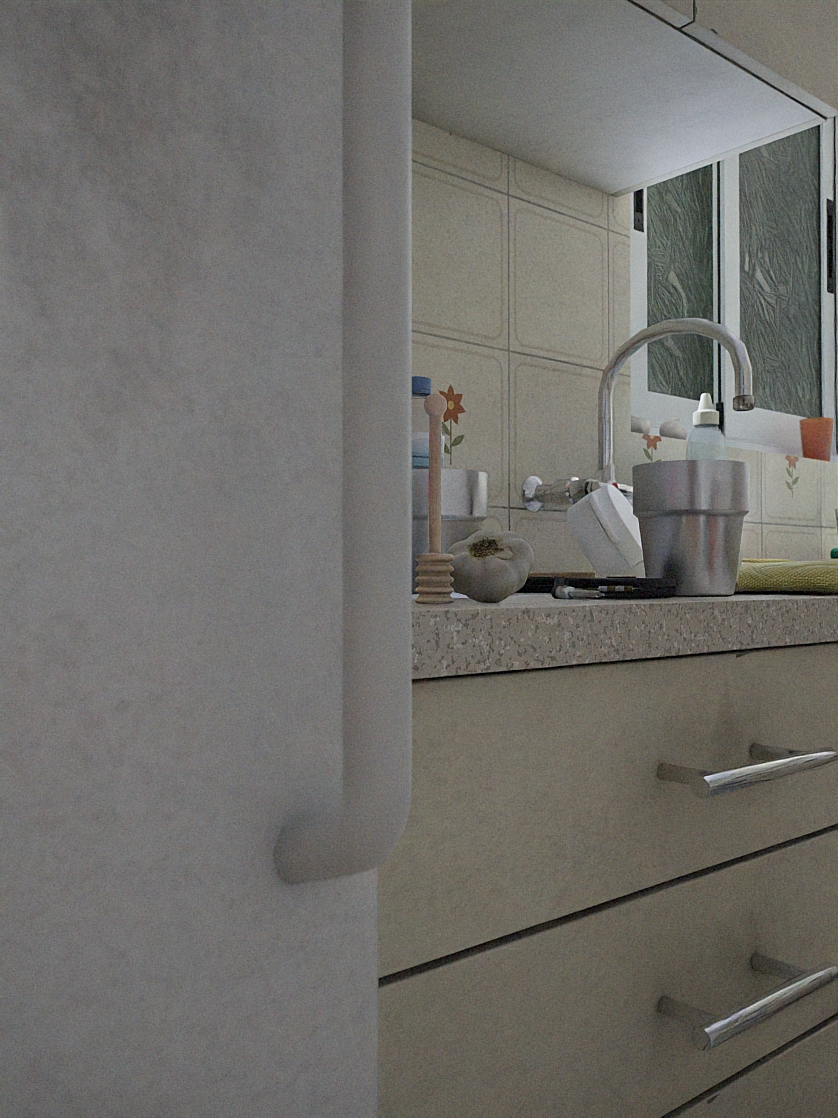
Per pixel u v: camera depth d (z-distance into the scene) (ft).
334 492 0.960
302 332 0.938
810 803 2.168
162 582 0.842
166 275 0.848
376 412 0.816
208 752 0.869
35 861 0.771
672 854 1.838
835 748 2.243
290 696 0.924
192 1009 0.856
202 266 0.870
